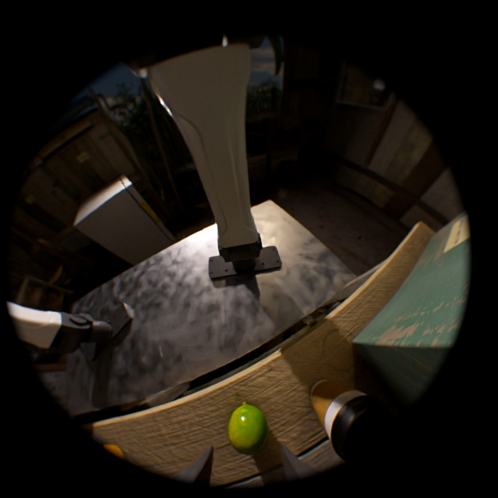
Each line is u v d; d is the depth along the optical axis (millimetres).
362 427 57
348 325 183
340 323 187
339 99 980
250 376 170
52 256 1298
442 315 69
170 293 336
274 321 266
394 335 107
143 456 106
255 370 174
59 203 790
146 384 222
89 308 344
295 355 176
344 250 1136
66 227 970
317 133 1521
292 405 140
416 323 92
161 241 1085
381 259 1018
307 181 1835
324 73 889
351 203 1458
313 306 268
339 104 1034
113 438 118
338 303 715
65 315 192
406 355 83
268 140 1504
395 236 1113
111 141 738
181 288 339
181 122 69
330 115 1183
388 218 1258
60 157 591
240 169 104
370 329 158
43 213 740
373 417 59
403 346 86
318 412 101
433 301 92
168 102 56
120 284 377
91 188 890
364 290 206
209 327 278
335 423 69
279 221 415
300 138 1663
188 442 123
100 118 592
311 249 344
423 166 714
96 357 256
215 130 75
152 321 300
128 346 271
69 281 1351
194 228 1596
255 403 149
